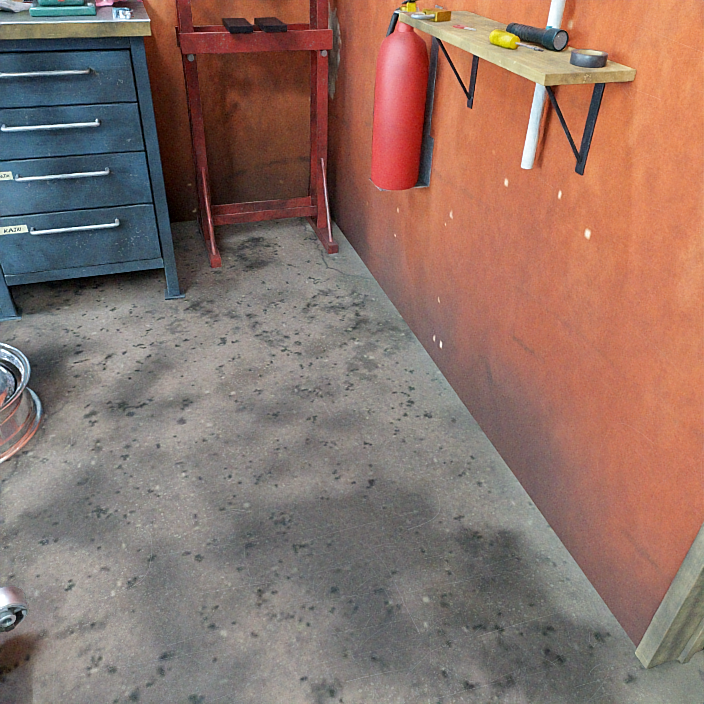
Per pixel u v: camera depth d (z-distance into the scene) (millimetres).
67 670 1209
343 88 2469
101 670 1211
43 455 1659
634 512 1220
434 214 1863
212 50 2198
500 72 1421
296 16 2508
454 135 1671
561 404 1396
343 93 2479
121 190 2040
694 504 1070
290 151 2803
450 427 1790
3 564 1392
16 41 1741
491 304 1624
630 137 1079
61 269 2133
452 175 1717
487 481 1629
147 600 1332
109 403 1832
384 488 1601
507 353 1585
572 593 1374
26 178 1898
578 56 1041
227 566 1404
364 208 2453
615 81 1041
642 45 1023
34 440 1703
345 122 2510
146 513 1516
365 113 2280
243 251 2619
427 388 1929
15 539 1446
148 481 1597
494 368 1661
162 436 1729
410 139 1747
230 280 2424
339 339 2126
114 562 1404
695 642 1208
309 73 2644
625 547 1262
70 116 1877
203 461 1658
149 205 2094
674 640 1202
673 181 1006
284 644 1263
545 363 1431
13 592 1192
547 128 1291
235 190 2826
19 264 2072
